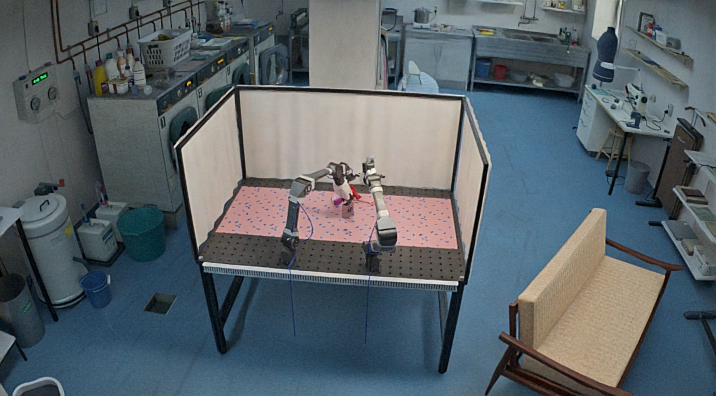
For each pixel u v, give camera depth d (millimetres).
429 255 2577
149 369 2702
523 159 5356
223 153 2857
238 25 5671
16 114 2981
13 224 2699
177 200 3966
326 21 3167
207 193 2635
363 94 2932
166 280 3426
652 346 2883
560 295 2493
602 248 3023
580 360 2294
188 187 2395
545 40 7308
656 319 3110
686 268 3618
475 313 3225
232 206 2954
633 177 4660
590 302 2696
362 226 2801
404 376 2757
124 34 4322
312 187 2410
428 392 2655
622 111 4757
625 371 2333
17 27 2780
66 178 3718
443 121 2982
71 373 2588
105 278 3169
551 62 6989
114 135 3629
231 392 2609
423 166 3140
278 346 2936
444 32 7021
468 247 2504
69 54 3504
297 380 2712
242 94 2996
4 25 2612
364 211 2942
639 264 3686
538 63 7370
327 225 2801
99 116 3560
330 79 3371
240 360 2822
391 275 2428
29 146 3188
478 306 3286
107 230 3517
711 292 3321
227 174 2952
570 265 2567
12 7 2644
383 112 2986
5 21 2609
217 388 2626
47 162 3438
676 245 3676
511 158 5366
